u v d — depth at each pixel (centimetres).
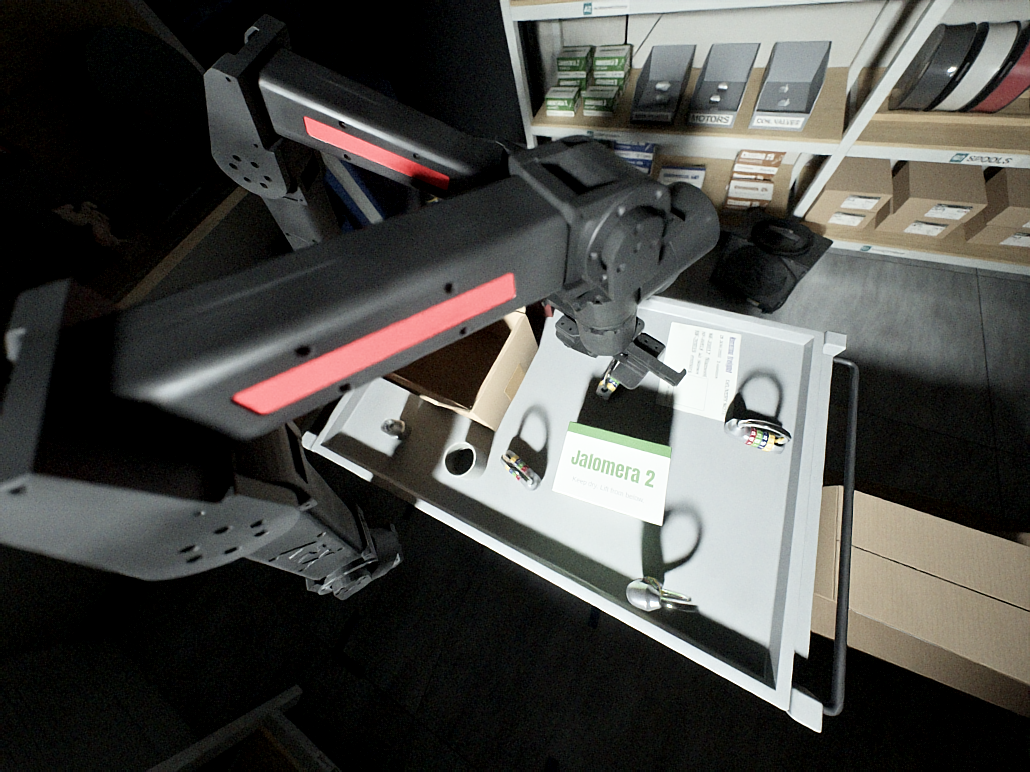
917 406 113.7
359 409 56.5
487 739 96.7
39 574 114.0
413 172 29.8
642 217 15.7
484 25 142.2
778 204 145.0
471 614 111.0
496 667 103.6
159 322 11.2
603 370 51.5
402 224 14.2
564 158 16.9
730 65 124.1
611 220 15.4
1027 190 109.7
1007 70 87.6
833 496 61.1
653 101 131.4
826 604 65.1
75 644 121.0
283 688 111.5
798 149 111.5
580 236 16.1
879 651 61.0
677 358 50.0
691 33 129.6
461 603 112.9
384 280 12.3
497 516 45.0
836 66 122.0
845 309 133.2
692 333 51.3
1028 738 79.2
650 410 47.4
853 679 88.6
